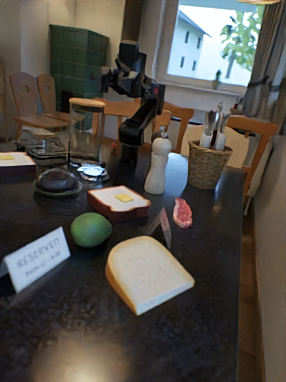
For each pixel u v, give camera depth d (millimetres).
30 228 517
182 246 538
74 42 3319
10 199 607
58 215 575
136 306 371
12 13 2939
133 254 451
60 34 3344
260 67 3193
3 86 3217
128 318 363
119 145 1180
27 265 392
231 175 1022
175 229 594
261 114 3394
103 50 3643
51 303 367
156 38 3507
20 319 339
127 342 331
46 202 619
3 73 3170
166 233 526
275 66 3308
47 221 548
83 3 3663
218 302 415
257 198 2576
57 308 361
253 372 1158
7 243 467
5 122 3376
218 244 565
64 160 896
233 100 3445
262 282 1517
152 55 3587
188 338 349
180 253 515
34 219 547
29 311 351
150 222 606
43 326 334
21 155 804
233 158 1363
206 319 381
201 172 820
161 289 406
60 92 3590
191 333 357
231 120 1725
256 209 2449
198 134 1390
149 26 3490
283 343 983
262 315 1342
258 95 3250
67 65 3437
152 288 403
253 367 1179
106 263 457
